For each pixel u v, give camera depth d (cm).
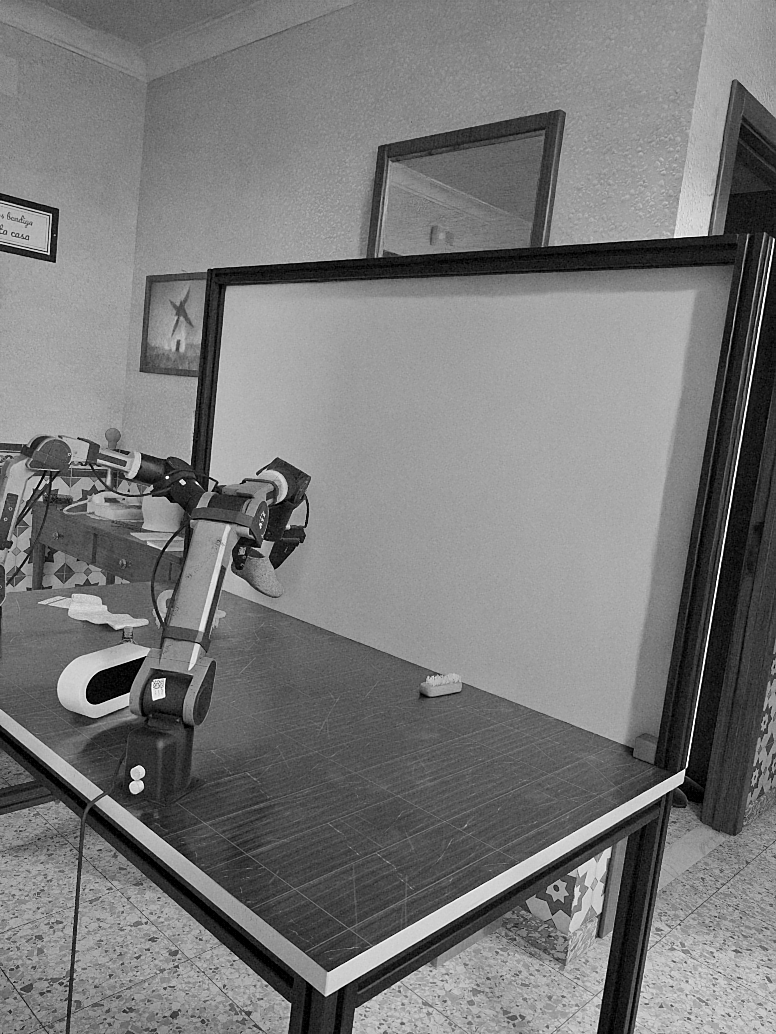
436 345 174.7
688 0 174.9
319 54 256.1
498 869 99.8
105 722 129.6
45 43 297.4
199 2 272.7
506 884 100.2
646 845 137.2
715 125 182.8
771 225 285.9
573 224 194.6
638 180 183.1
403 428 181.4
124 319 336.6
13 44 289.9
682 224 179.4
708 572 131.5
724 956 208.1
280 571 211.0
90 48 307.5
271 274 206.1
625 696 145.8
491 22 210.5
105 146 319.2
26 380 312.4
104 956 181.8
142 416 331.8
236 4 271.1
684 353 137.8
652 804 132.8
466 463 169.5
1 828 228.0
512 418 161.6
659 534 141.2
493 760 132.4
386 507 185.2
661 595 141.0
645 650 143.1
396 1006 176.9
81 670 127.9
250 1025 166.7
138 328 333.4
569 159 195.1
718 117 183.2
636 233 183.5
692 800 297.7
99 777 111.3
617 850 206.9
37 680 144.1
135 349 335.2
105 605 198.0
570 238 195.1
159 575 250.9
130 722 130.7
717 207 187.5
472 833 107.9
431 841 104.6
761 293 128.0
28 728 124.1
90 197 318.3
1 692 136.8
